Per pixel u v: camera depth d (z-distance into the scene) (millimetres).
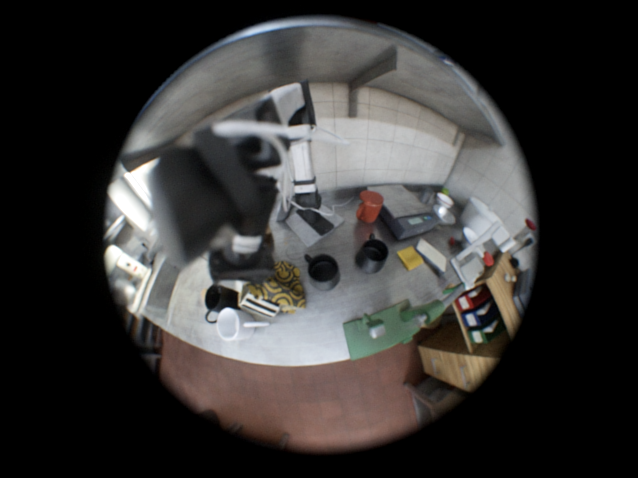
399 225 350
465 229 306
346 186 547
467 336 187
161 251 490
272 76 115
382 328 133
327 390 461
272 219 528
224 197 53
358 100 241
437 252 318
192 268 368
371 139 369
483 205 257
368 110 271
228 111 187
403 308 227
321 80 173
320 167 451
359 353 177
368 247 367
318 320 251
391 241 384
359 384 470
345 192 558
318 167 450
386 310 234
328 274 326
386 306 250
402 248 359
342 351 192
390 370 501
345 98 236
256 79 107
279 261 377
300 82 110
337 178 506
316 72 129
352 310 259
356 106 254
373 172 500
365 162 455
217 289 255
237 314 202
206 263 386
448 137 301
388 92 202
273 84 153
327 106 258
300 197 347
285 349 201
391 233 408
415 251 335
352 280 314
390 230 418
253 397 348
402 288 272
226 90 99
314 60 82
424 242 357
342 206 539
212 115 171
